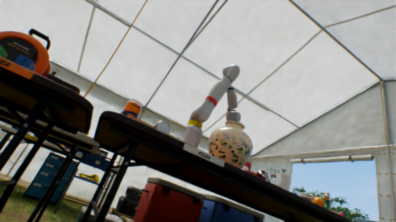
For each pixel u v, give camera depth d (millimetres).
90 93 4186
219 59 3627
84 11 3292
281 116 4344
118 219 1571
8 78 645
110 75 4152
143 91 4370
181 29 3332
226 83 1345
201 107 1219
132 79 4164
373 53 3086
